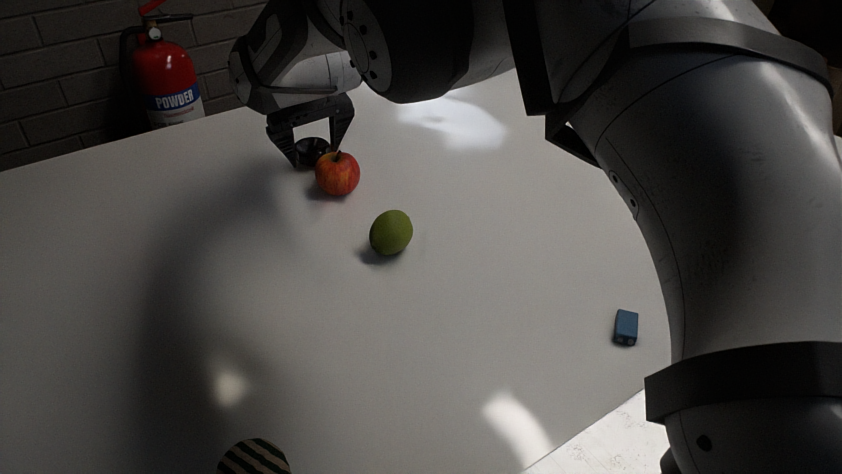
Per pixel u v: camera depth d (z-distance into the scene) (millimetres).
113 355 707
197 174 1014
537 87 320
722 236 256
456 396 669
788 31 1838
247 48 675
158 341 725
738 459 219
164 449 612
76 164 1035
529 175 1022
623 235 897
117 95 1447
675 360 266
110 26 1354
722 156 260
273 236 886
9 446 611
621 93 286
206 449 613
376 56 379
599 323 757
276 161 1048
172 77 1335
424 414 650
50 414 642
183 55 1355
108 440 619
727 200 257
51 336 729
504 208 947
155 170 1022
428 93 398
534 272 831
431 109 1208
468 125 1157
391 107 1212
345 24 391
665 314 770
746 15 273
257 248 864
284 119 912
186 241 875
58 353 708
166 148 1080
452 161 1054
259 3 1526
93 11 1317
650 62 275
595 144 315
